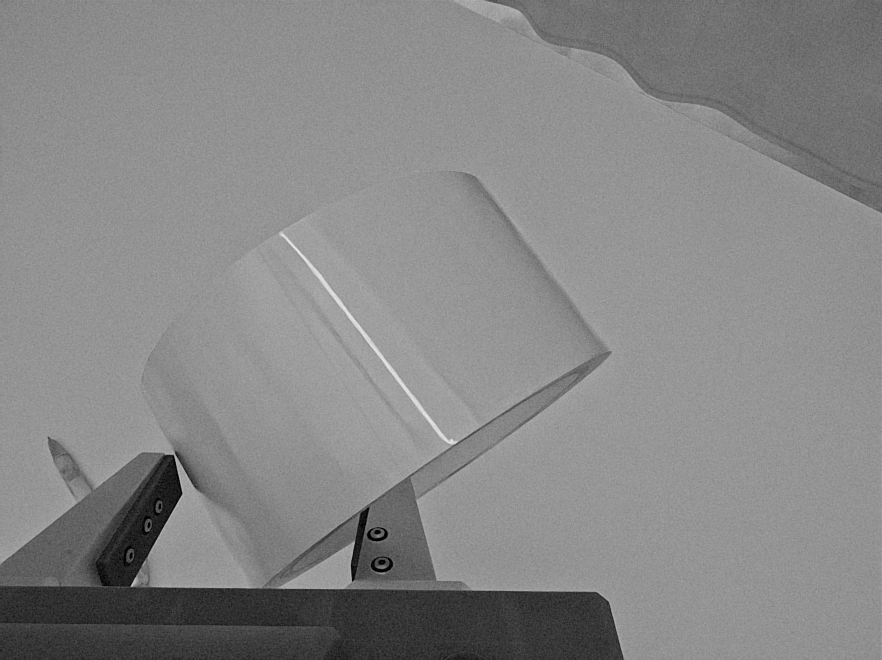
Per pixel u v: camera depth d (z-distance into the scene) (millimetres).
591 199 473
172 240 482
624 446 407
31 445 431
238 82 534
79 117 530
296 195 490
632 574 380
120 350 452
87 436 431
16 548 407
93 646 50
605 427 412
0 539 410
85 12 573
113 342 455
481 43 533
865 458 396
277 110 521
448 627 72
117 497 124
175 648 50
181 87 535
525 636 71
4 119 534
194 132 518
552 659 69
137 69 545
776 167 474
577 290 448
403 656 69
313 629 55
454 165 491
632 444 407
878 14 365
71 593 77
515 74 519
